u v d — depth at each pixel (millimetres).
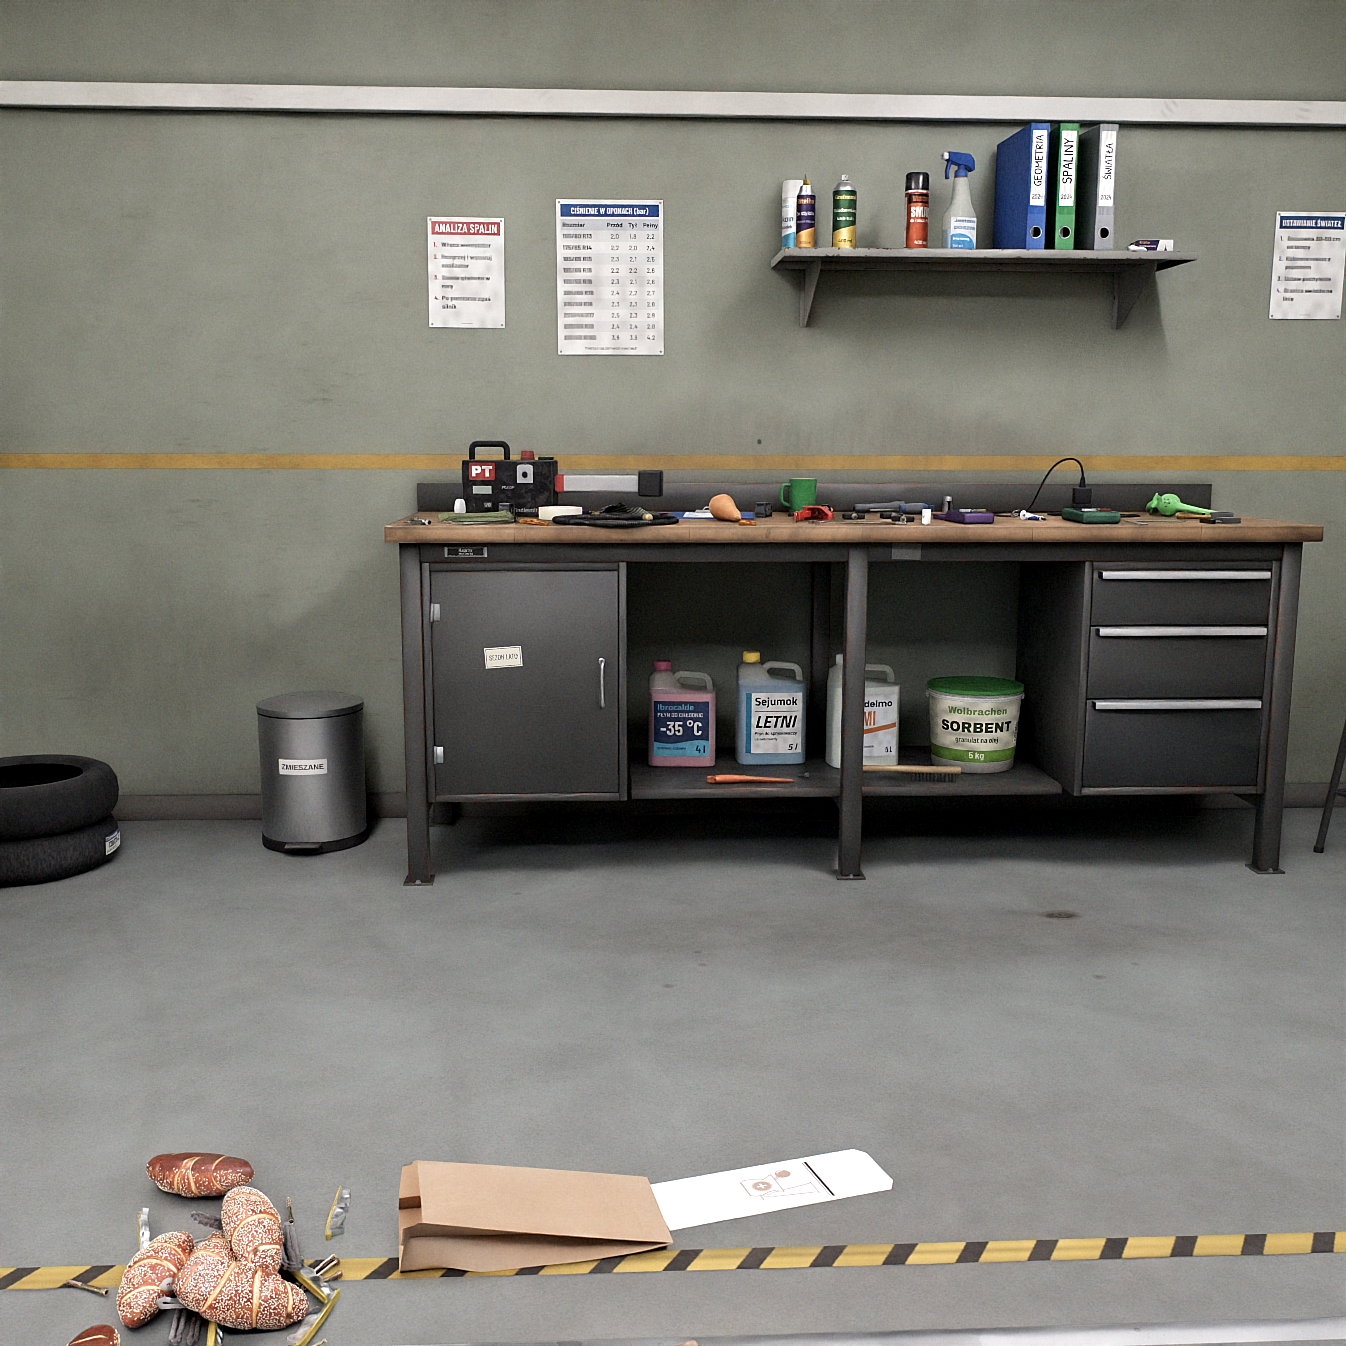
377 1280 1902
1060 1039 2670
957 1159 2225
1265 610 3584
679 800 4237
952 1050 2620
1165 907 3421
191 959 3064
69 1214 2061
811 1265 1938
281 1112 2373
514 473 3757
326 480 4037
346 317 3967
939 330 4058
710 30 3893
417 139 3899
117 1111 2375
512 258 3964
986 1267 1936
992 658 4224
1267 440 4160
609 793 3573
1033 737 3969
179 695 4115
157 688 4108
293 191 3904
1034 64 3952
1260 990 2909
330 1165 2201
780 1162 2212
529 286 3979
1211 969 3023
